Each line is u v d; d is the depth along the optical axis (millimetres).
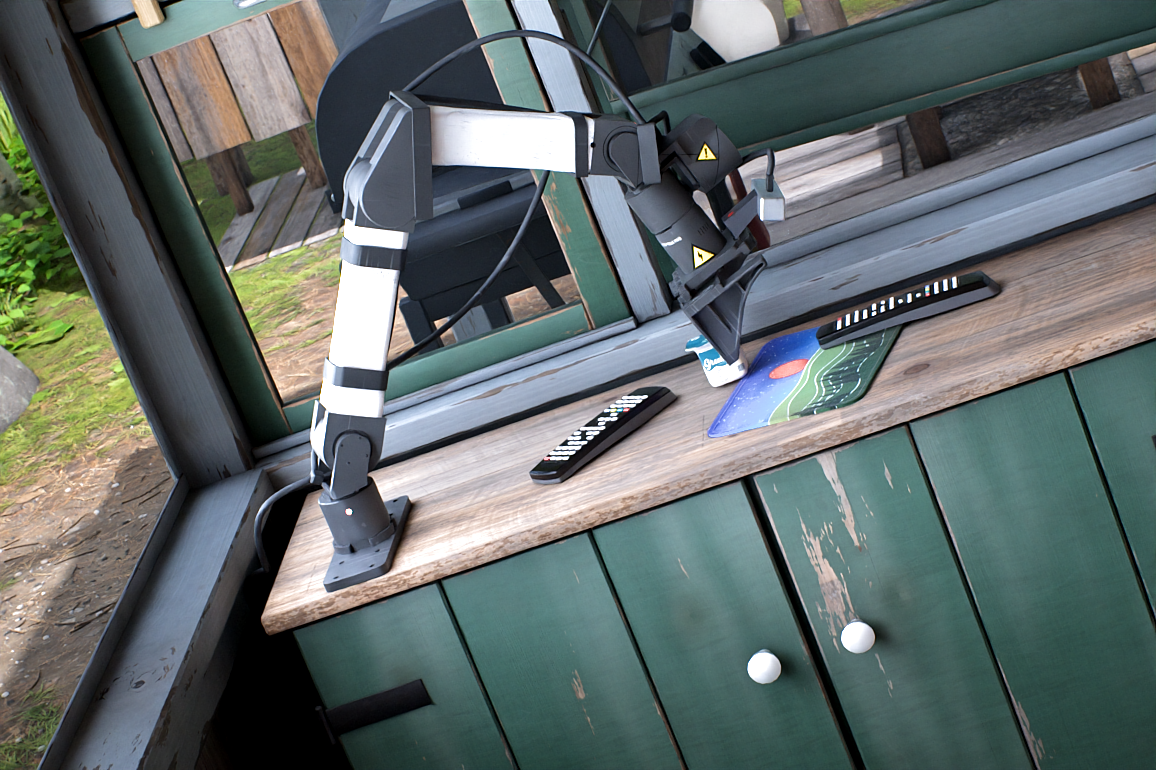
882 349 3451
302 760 3811
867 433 3304
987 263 3596
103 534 6561
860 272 3616
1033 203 3582
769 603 3379
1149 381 3278
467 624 3405
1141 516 3325
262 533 3778
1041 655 3380
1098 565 3345
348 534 3451
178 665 3225
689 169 3471
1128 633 3367
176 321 3700
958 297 3482
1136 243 3472
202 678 3263
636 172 3442
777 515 3347
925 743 3420
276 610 3411
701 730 3429
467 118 3398
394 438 3709
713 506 3347
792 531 3351
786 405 3400
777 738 3427
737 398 3479
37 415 7632
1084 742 3409
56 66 3611
